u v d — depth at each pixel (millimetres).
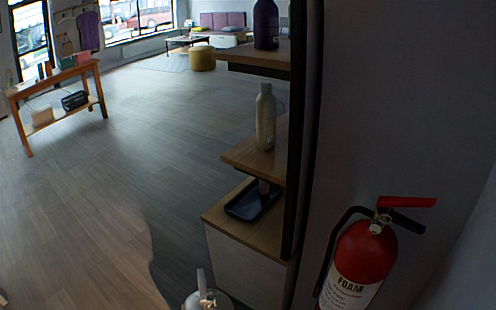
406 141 498
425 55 401
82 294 1208
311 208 740
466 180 431
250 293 1068
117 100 3823
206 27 6682
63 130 3066
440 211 496
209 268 1426
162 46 6777
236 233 934
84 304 1154
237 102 3437
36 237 1534
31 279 1219
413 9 376
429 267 560
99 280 1309
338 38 499
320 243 776
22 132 2358
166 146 2579
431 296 474
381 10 417
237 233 934
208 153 2443
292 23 486
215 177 2141
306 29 493
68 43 4745
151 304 1211
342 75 531
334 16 481
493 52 303
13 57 3827
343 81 535
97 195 1969
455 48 355
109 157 2450
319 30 543
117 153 2507
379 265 482
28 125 2721
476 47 324
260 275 947
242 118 3029
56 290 1195
